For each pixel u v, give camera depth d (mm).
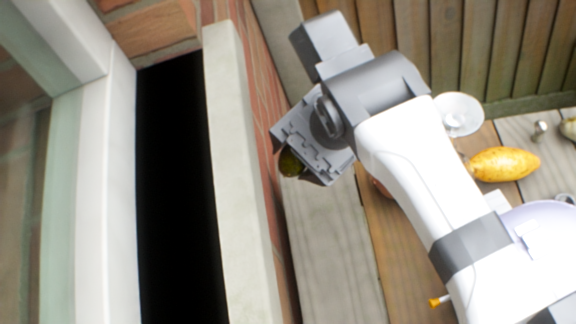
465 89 1454
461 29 1218
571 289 507
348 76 384
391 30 1200
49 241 422
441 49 1279
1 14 351
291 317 731
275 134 565
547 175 706
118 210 444
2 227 515
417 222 380
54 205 432
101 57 447
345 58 427
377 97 380
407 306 694
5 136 554
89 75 455
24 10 356
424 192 359
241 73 529
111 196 435
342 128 404
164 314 451
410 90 377
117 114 470
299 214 754
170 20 478
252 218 460
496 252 342
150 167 495
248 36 888
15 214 516
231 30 530
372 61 388
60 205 430
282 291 706
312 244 739
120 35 481
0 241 510
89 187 429
